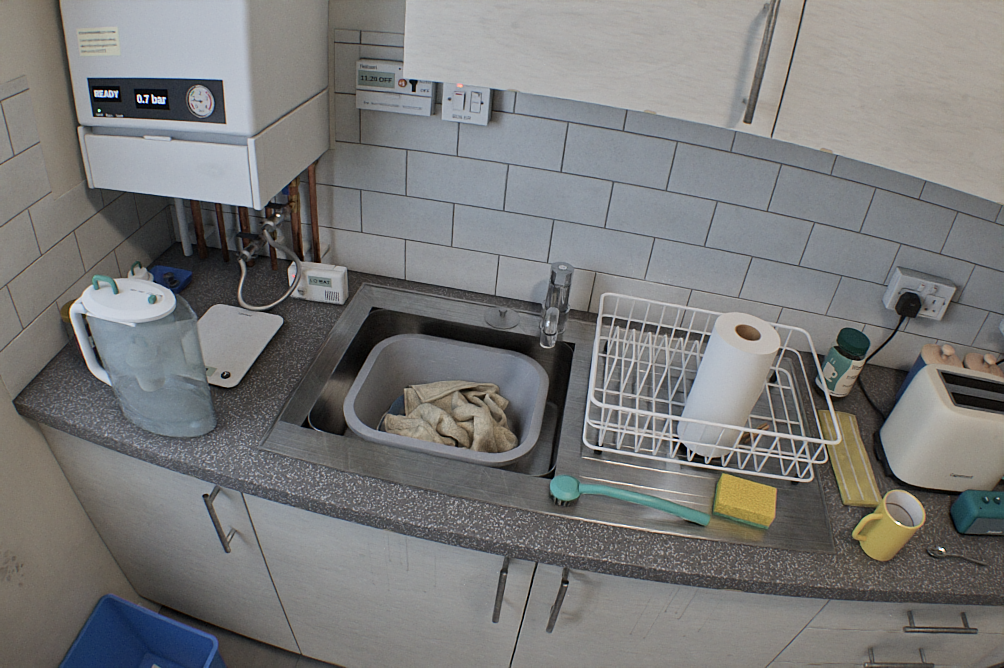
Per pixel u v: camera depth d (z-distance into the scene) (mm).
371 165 1251
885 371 1302
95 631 1218
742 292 1275
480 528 900
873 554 880
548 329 1045
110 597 1268
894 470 1021
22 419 993
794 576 860
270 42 901
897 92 705
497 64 792
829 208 1132
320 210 1333
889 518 841
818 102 740
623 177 1179
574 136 1149
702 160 1130
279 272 1382
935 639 966
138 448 935
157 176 1000
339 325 1247
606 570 887
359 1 1062
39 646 1043
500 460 1037
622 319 1362
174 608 1417
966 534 924
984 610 895
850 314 1255
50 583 1084
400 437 1056
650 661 1108
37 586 1042
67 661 1111
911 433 987
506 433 1212
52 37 885
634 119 1110
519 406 1283
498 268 1345
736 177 1136
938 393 946
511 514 926
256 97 906
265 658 1501
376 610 1151
